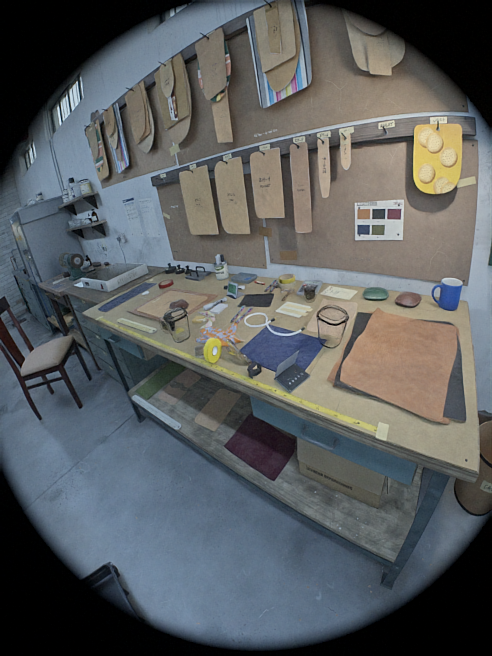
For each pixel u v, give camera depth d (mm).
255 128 1217
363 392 667
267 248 1486
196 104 1341
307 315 1075
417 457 511
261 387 755
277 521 1233
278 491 1110
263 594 974
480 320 983
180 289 1592
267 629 852
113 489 1481
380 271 1160
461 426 531
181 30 1181
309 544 1120
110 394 2282
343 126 1000
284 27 878
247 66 1098
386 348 798
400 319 921
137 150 1778
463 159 800
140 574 1073
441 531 1025
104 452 1732
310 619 863
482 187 801
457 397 591
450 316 900
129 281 1927
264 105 1092
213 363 892
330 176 1116
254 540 1172
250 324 1085
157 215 1958
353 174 1056
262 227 1438
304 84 961
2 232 4319
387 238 1080
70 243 3006
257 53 1002
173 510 1344
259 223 1440
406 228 1022
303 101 1038
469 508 1034
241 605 945
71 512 1354
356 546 892
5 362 3156
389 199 1015
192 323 1177
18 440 1883
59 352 2038
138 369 1987
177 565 1106
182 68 1225
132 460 1654
